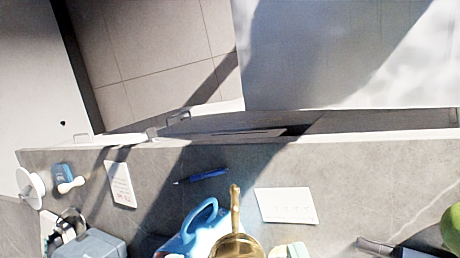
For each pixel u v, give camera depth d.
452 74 0.295
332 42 0.350
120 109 2.088
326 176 0.356
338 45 0.347
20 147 1.809
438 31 0.291
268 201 0.418
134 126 1.355
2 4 1.793
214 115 0.889
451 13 0.283
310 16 0.355
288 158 0.378
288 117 0.615
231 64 1.441
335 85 0.363
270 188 0.409
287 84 0.398
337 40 0.346
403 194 0.311
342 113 0.542
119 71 1.962
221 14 1.389
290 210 0.401
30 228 1.139
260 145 0.397
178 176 0.519
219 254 0.170
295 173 0.379
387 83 0.330
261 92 0.425
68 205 0.848
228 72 1.466
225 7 1.366
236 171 0.437
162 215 0.585
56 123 1.993
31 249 1.220
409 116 0.429
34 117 1.883
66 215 0.881
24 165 0.959
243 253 0.166
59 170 0.774
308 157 0.362
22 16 1.864
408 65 0.313
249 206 0.443
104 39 1.947
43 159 0.849
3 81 1.759
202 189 0.493
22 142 1.819
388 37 0.316
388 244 0.326
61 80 2.036
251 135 0.544
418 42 0.302
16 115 1.801
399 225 0.324
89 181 0.722
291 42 0.378
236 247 0.172
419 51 0.304
